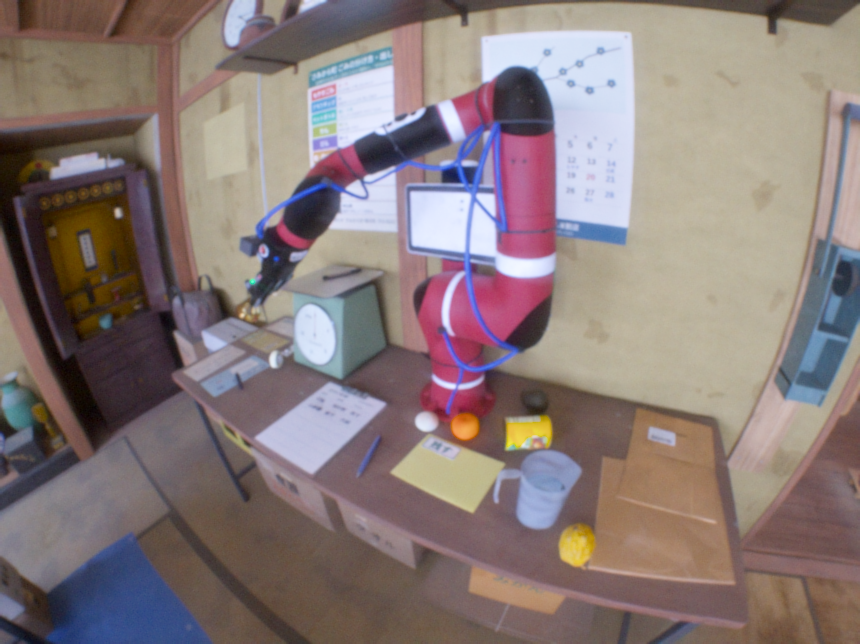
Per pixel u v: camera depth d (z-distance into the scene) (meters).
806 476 1.099
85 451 1.300
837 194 0.385
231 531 1.151
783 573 0.726
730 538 0.434
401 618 0.894
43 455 1.088
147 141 1.585
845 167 0.390
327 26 0.726
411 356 1.164
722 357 0.721
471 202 0.429
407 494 0.647
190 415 1.840
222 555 1.031
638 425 0.786
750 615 0.643
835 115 0.364
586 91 0.668
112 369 1.570
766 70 0.427
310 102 1.042
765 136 0.492
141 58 1.192
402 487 0.664
